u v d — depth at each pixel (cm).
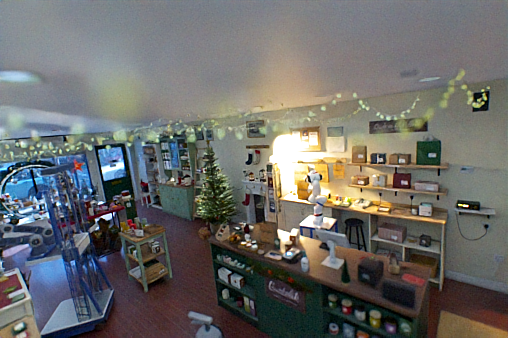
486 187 291.1
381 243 380.1
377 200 373.9
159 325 298.0
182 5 48.5
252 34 67.4
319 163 424.0
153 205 789.8
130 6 47.1
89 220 477.5
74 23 51.7
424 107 314.5
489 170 286.5
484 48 110.9
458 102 292.4
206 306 322.7
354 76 155.0
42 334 277.1
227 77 121.6
